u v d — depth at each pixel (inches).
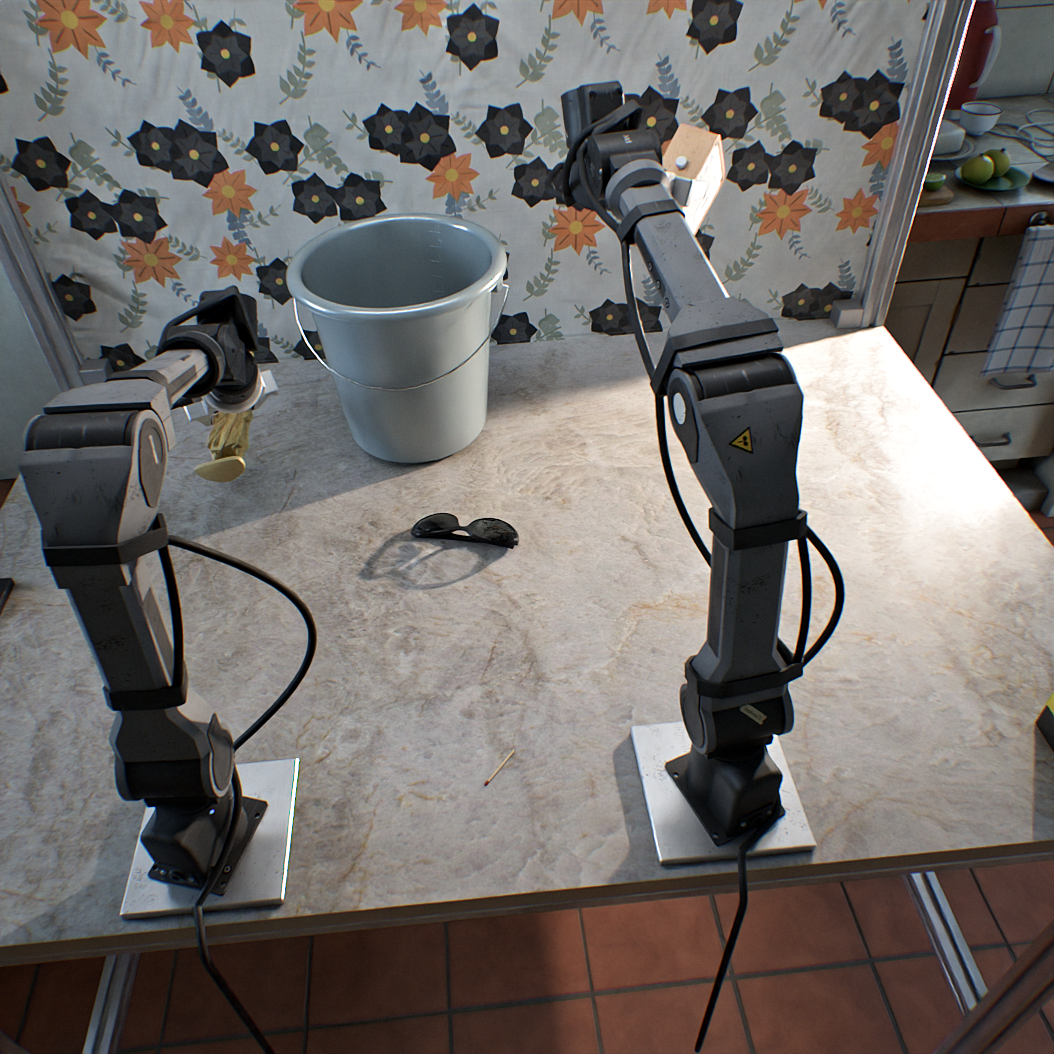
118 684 26.85
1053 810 32.95
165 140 48.23
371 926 33.18
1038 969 43.88
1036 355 74.75
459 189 51.42
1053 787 33.64
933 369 82.16
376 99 47.72
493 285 43.43
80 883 32.42
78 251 52.02
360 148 49.38
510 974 61.60
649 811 33.22
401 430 47.42
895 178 51.98
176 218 51.18
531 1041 58.45
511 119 49.01
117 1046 52.42
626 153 30.16
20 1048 42.35
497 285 43.84
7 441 101.47
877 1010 58.97
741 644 27.85
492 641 40.03
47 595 43.33
